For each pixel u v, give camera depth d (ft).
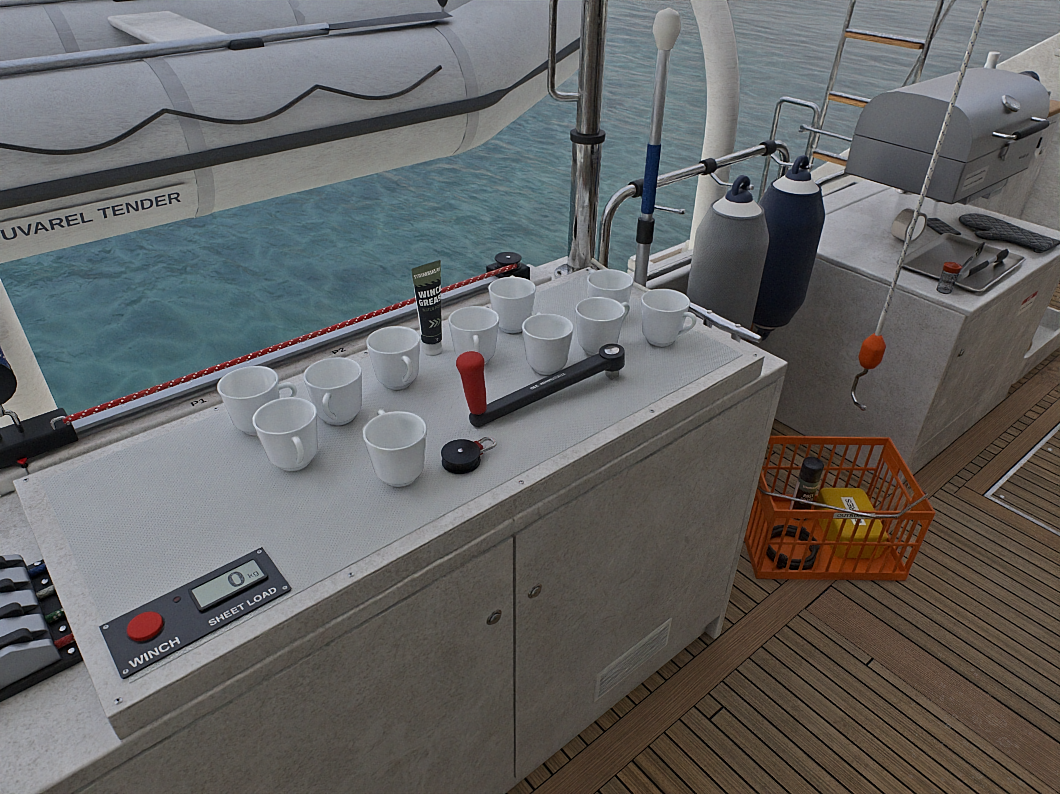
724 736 5.369
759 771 5.164
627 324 4.609
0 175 5.415
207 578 2.931
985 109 6.369
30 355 4.060
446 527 3.191
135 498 3.308
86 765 2.489
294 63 6.652
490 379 4.101
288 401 3.476
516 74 8.084
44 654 2.703
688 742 5.329
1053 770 5.194
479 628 3.671
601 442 3.672
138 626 2.721
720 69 6.742
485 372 4.157
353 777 3.555
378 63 7.047
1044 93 6.979
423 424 3.329
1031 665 5.878
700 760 5.223
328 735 3.275
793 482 7.591
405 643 3.331
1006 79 6.937
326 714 3.197
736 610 6.278
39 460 3.583
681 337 4.490
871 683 5.731
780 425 8.363
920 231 7.477
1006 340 7.647
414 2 10.156
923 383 6.921
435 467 3.500
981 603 6.368
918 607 6.326
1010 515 7.240
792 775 5.144
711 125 7.007
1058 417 8.546
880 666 5.854
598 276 4.608
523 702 4.347
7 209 5.524
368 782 3.661
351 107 6.885
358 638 3.102
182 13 9.107
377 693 3.368
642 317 4.340
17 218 5.603
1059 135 11.328
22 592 2.877
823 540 6.282
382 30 7.407
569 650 4.424
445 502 3.310
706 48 6.749
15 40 8.142
